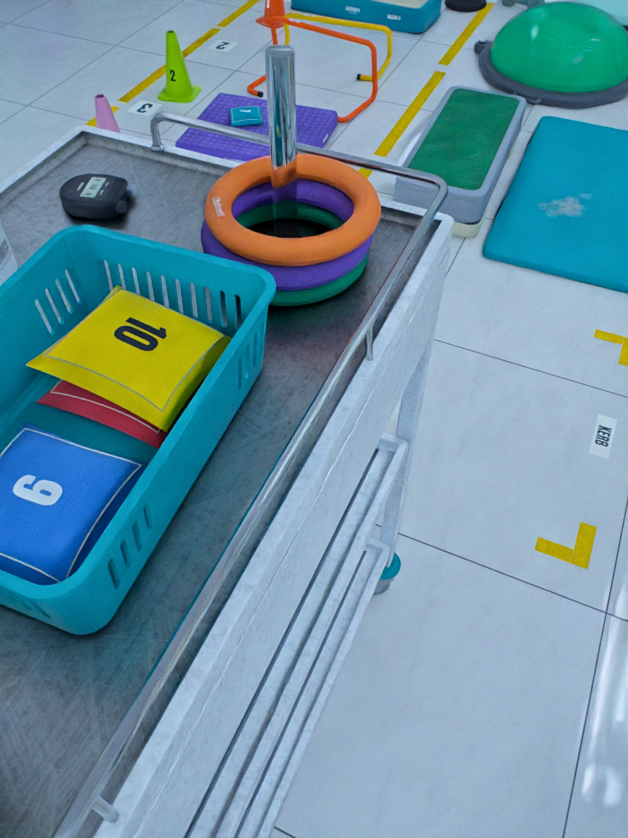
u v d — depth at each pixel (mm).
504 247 2063
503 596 1383
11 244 714
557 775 1175
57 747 405
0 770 397
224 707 485
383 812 1140
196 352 544
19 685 428
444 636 1331
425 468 1583
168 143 2509
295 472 530
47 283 570
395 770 1181
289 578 543
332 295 650
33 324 565
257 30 3142
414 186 2072
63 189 743
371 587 1161
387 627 1342
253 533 496
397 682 1275
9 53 2997
